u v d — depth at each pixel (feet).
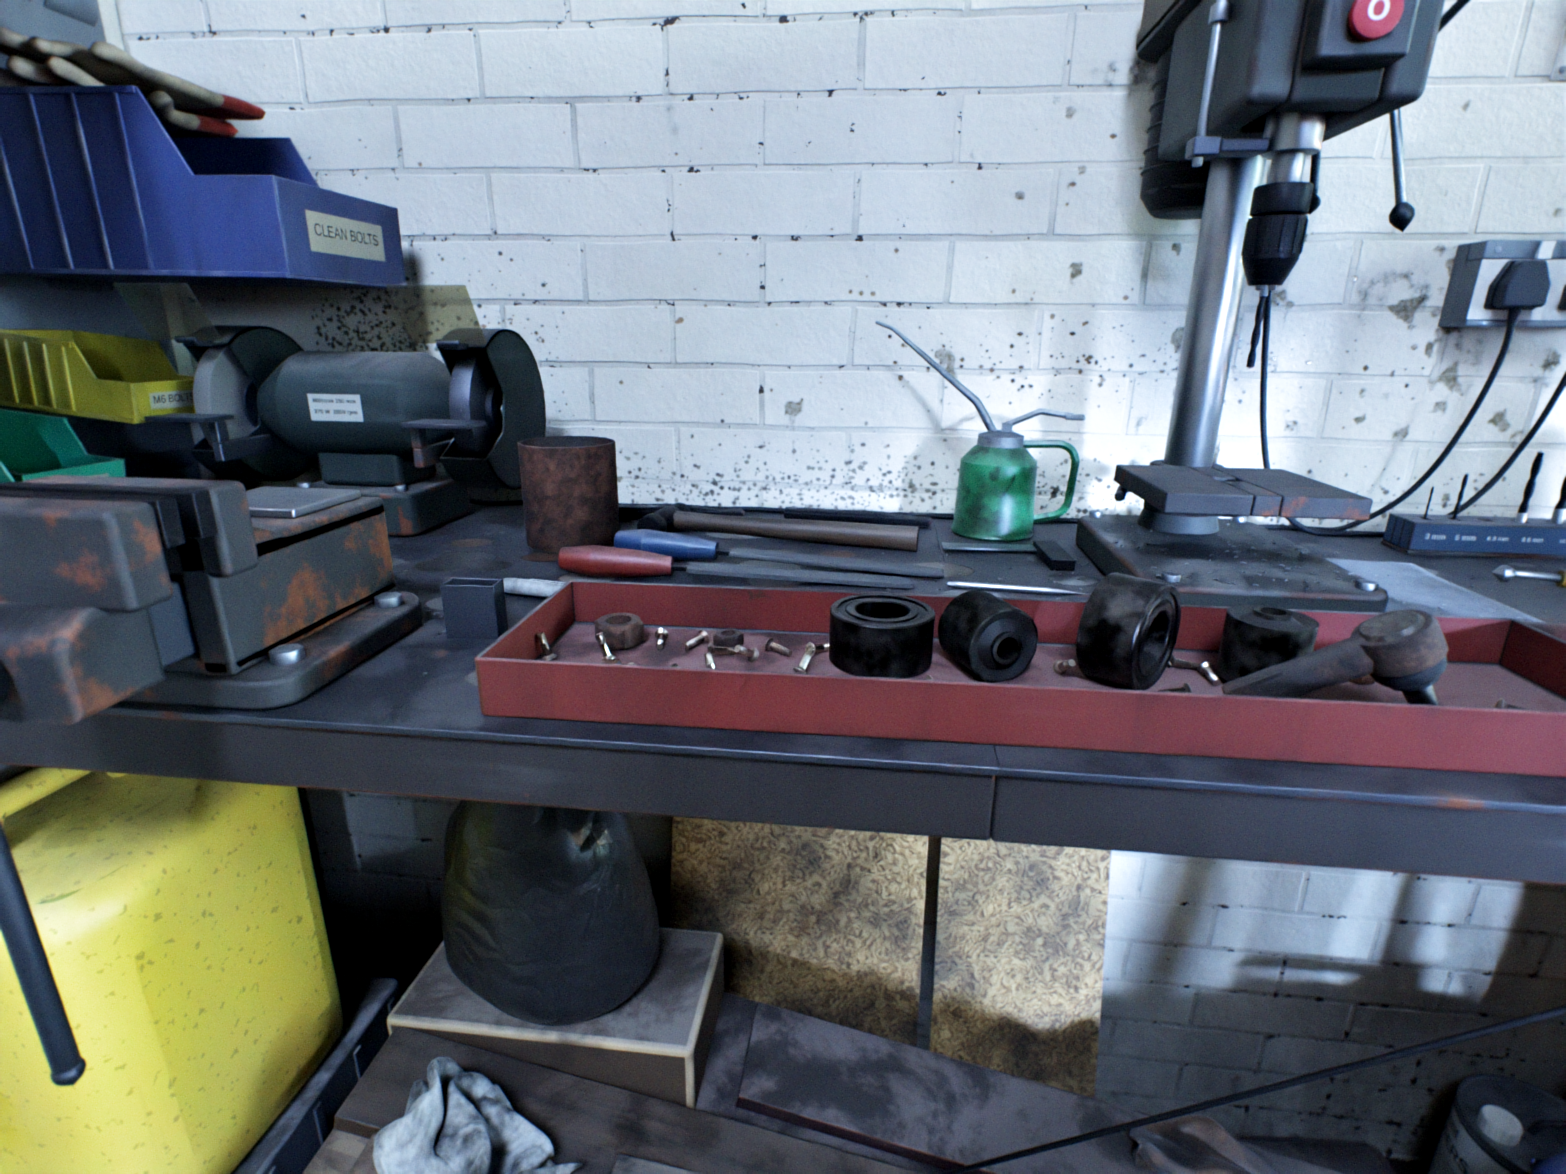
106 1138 2.312
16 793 2.271
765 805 1.504
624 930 2.909
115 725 1.624
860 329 3.225
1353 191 2.885
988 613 1.691
